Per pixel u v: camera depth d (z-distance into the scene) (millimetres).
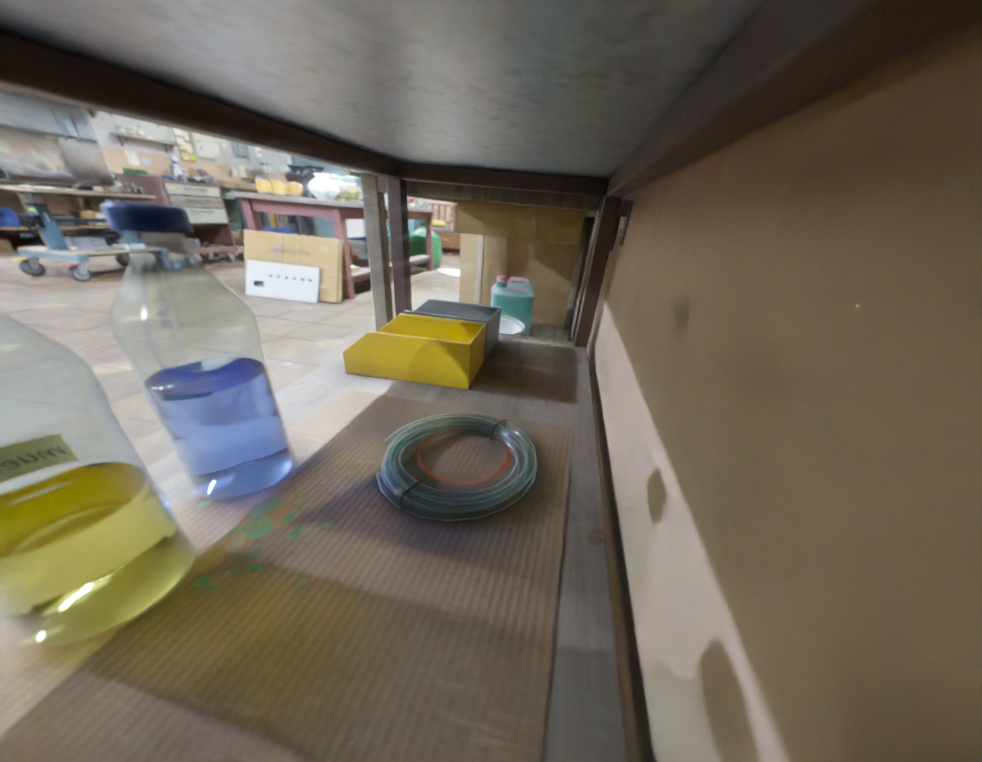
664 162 261
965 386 81
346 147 508
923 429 88
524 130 329
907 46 85
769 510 137
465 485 358
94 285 2536
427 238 4145
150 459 997
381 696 199
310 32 172
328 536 290
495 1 133
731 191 223
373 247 806
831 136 140
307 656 213
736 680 139
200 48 205
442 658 218
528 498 348
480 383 575
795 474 127
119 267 3115
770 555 133
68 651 206
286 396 487
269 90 276
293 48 193
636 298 444
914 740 78
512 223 1257
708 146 200
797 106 129
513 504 340
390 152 551
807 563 115
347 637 224
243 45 195
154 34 191
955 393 82
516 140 376
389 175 636
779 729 115
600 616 251
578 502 351
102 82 246
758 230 182
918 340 93
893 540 90
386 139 442
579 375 640
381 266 826
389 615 239
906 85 110
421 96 256
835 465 111
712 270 230
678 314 280
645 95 214
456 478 366
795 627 116
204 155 5217
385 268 838
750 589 140
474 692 204
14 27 199
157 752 172
